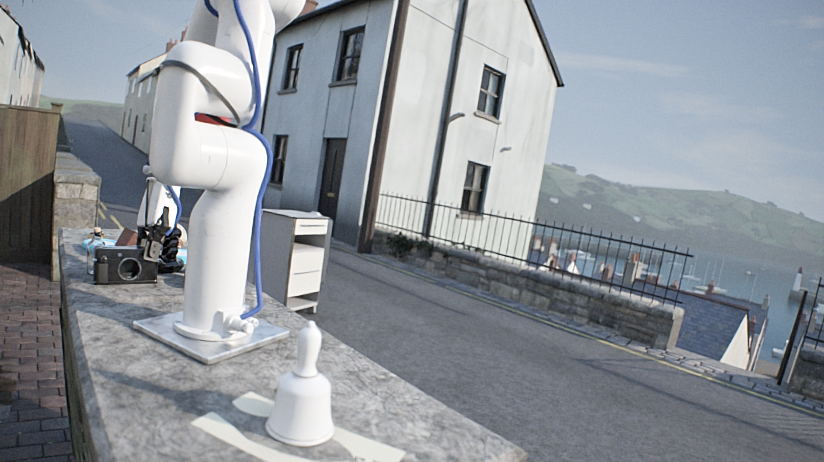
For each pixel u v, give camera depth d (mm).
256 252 682
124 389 466
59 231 1220
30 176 3508
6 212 3407
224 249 628
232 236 632
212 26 709
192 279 630
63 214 3354
